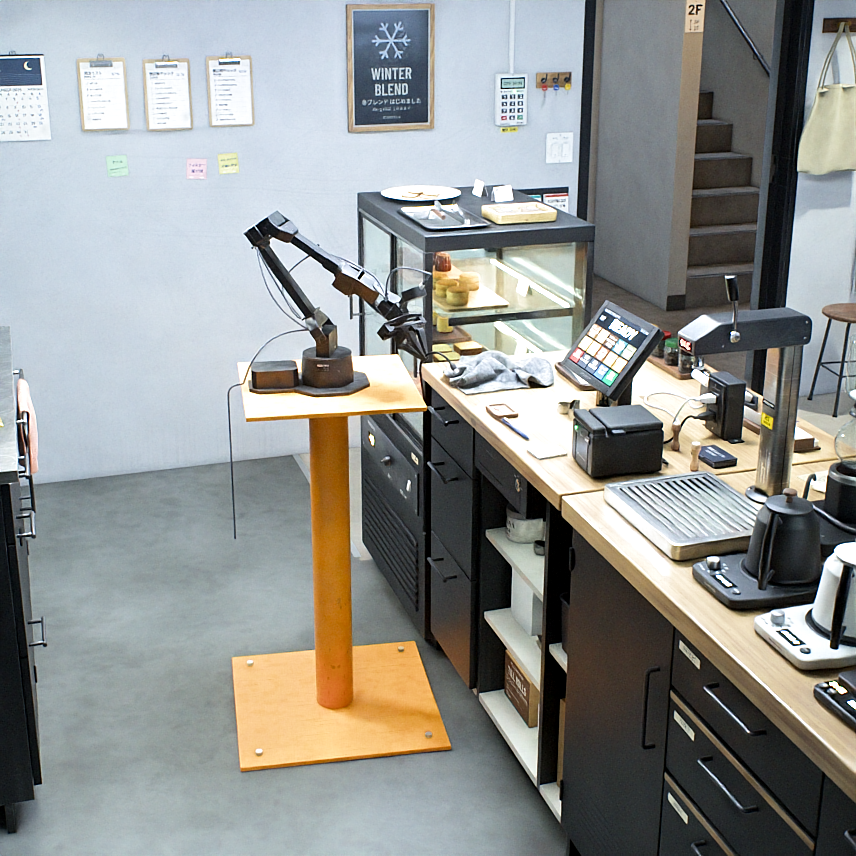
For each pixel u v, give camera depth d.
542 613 3.150
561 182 5.225
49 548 4.399
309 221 4.952
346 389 3.123
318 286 5.043
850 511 2.373
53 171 4.606
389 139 4.950
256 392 3.119
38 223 4.644
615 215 7.847
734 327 2.370
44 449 4.905
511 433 2.915
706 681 2.126
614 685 2.483
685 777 2.233
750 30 8.050
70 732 3.353
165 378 4.966
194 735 3.340
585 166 5.236
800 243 5.666
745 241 7.706
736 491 2.512
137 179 4.704
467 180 5.099
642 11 7.271
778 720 1.872
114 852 2.903
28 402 3.340
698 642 2.084
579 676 2.647
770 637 2.008
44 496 4.824
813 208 5.631
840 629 1.918
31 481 3.488
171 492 4.859
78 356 4.836
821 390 5.945
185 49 4.617
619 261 7.855
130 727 3.375
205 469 5.077
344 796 3.097
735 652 1.995
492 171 5.119
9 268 4.661
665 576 2.241
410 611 3.805
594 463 2.640
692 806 2.217
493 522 3.202
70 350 4.820
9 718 2.877
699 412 3.049
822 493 2.587
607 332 2.956
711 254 7.661
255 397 3.094
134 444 5.009
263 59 4.712
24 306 4.719
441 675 3.619
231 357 5.022
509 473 2.874
